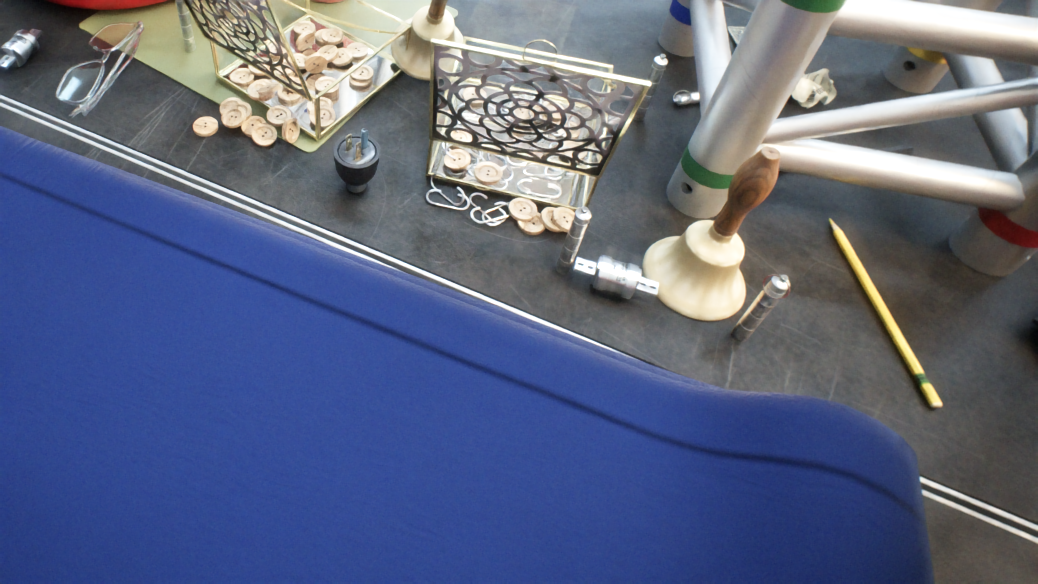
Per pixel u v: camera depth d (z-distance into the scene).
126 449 0.469
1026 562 0.460
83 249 0.575
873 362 0.556
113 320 0.533
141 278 0.557
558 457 0.463
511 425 0.478
